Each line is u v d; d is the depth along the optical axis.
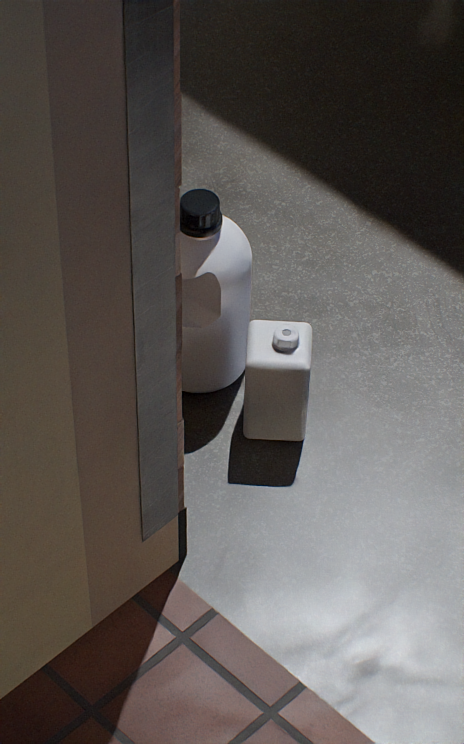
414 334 2.414
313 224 2.563
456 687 2.022
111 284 1.676
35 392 1.684
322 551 2.156
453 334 2.416
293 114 2.739
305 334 2.197
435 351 2.393
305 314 2.436
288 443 2.275
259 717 1.989
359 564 2.143
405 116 2.743
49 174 1.502
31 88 1.415
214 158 2.661
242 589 2.114
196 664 2.037
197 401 2.321
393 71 2.823
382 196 2.610
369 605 2.101
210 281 2.178
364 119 2.735
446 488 2.228
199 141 2.688
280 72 2.813
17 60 1.381
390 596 2.111
